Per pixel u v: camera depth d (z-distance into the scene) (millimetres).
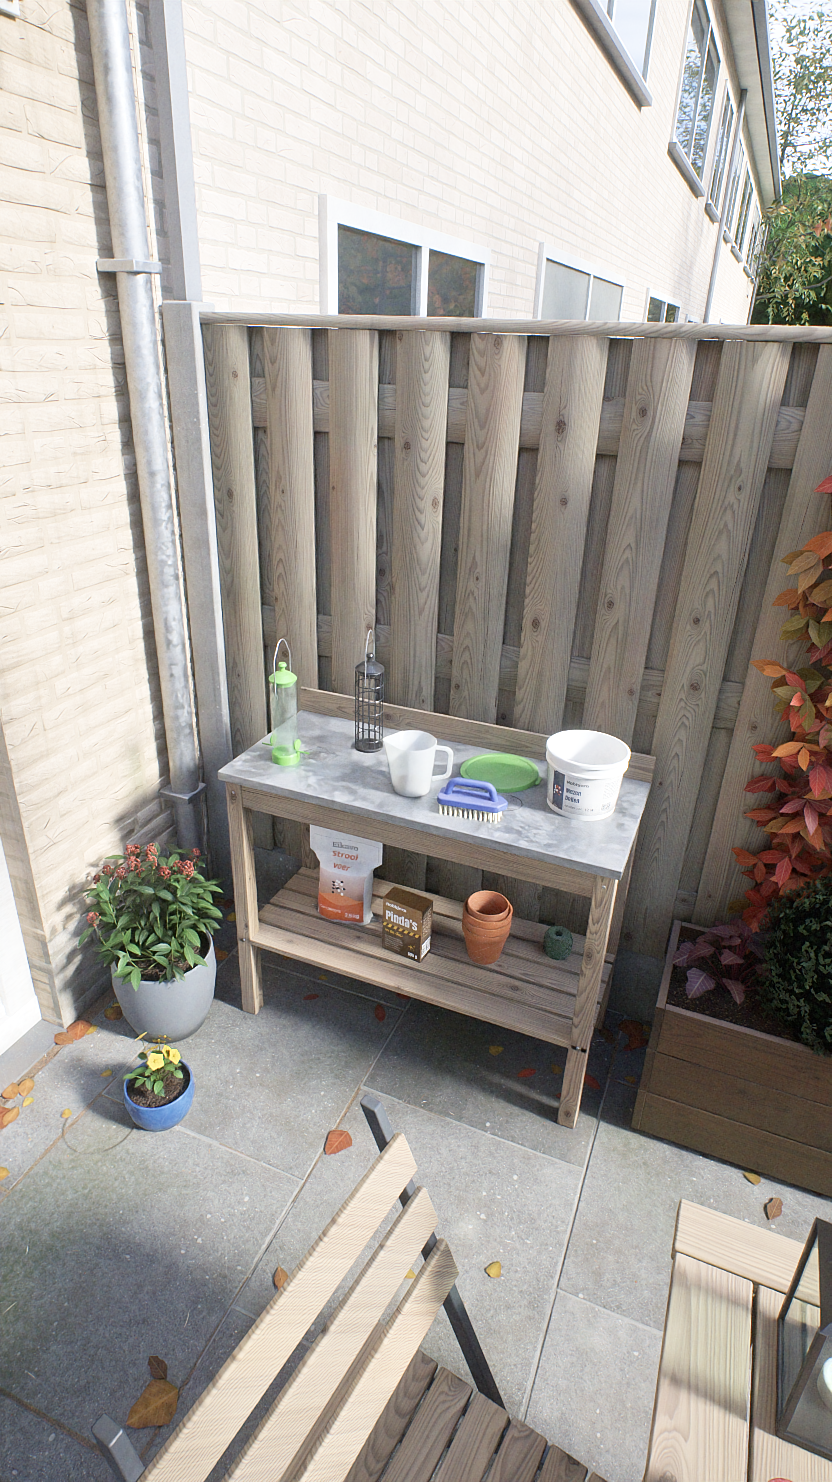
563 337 1792
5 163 1641
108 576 2133
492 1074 2234
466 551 2070
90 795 2235
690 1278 1032
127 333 1947
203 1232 1819
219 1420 820
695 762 2054
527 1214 1879
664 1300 1719
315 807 2002
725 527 1815
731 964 2035
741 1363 947
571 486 1909
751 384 1690
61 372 1872
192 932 2086
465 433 1957
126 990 2176
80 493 1992
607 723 2105
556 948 2214
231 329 2081
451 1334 1648
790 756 1846
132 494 2156
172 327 2113
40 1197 1880
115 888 2163
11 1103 2104
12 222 1682
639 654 2002
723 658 1928
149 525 2141
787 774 2009
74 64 1743
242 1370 849
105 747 2255
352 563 2208
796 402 1699
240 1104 2123
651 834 2180
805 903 1837
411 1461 1080
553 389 1841
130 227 1852
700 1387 924
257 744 2194
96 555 2080
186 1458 787
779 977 1838
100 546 2088
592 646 2041
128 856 2441
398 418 2004
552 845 1798
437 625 2196
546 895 2426
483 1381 1170
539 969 2205
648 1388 1573
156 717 2435
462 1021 2404
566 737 1976
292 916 2373
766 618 1856
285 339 2036
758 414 1706
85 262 1873
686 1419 896
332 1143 2025
